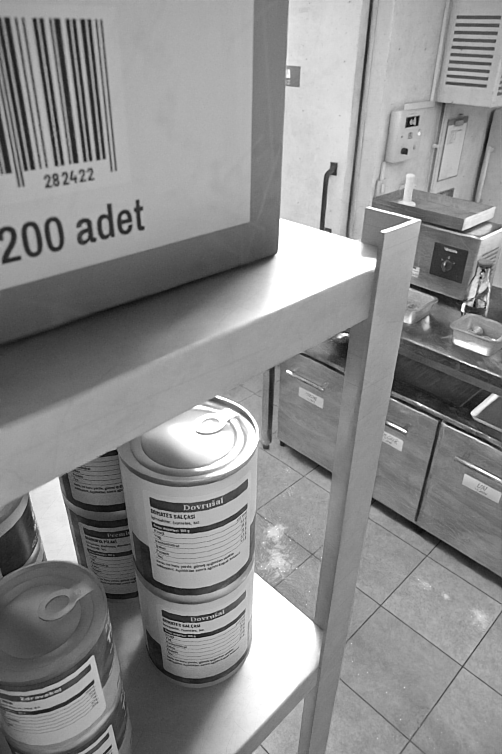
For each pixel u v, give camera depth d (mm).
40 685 313
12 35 174
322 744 596
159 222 243
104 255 230
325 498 2530
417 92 2628
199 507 362
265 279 279
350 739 1666
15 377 198
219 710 457
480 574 2186
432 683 1815
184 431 396
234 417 413
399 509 2333
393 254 296
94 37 192
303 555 2253
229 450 380
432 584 2144
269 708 459
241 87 245
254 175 272
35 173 196
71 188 208
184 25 214
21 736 342
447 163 3078
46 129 193
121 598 538
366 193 2696
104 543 497
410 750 1642
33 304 217
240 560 414
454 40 2574
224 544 390
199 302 254
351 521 402
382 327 319
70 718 340
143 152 223
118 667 386
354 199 2756
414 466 2187
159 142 227
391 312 320
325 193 2696
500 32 2429
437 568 2208
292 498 2527
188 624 426
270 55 250
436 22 2521
